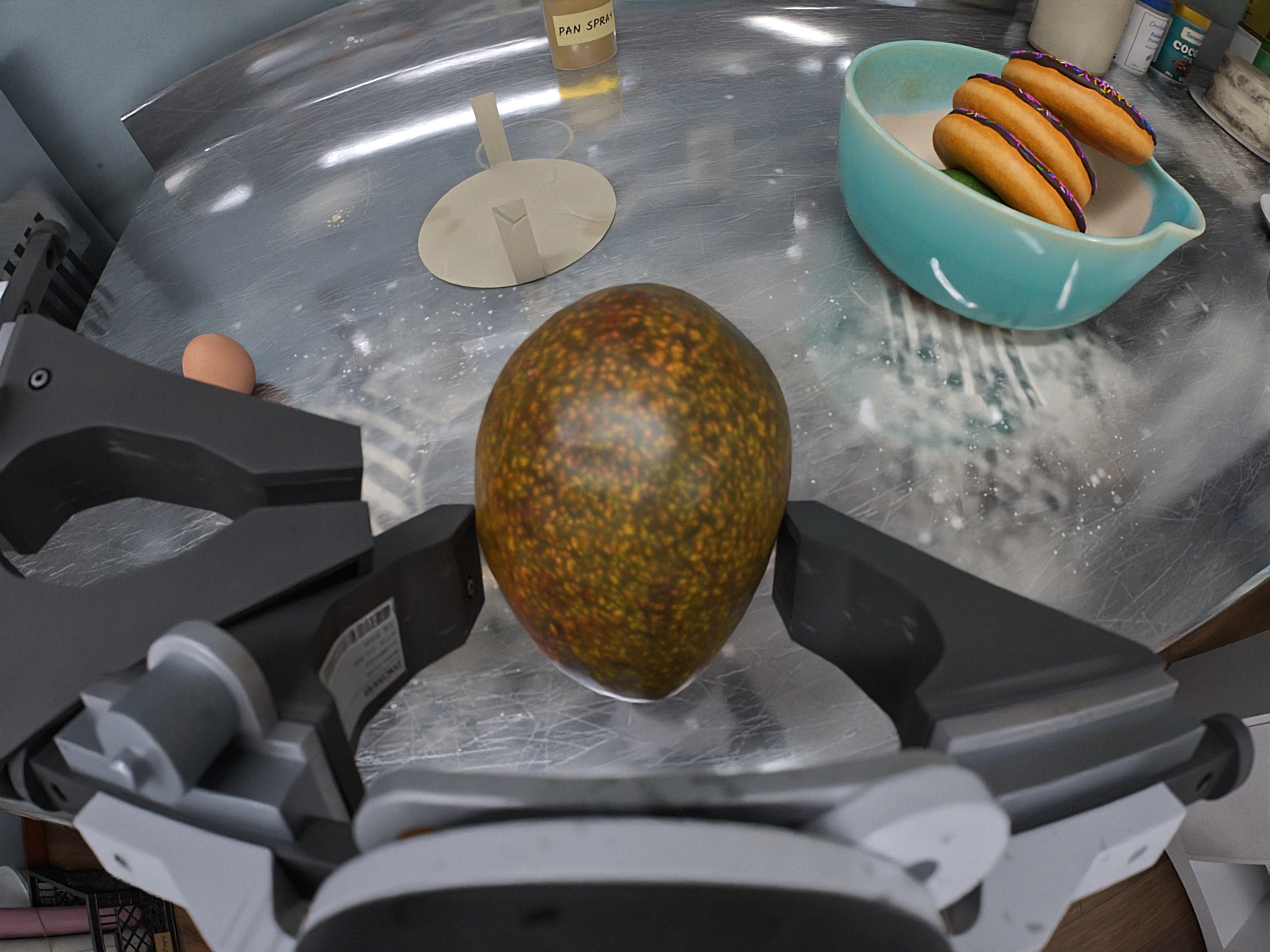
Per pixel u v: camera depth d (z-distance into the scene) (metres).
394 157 0.440
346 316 0.352
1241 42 0.441
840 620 0.108
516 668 0.245
